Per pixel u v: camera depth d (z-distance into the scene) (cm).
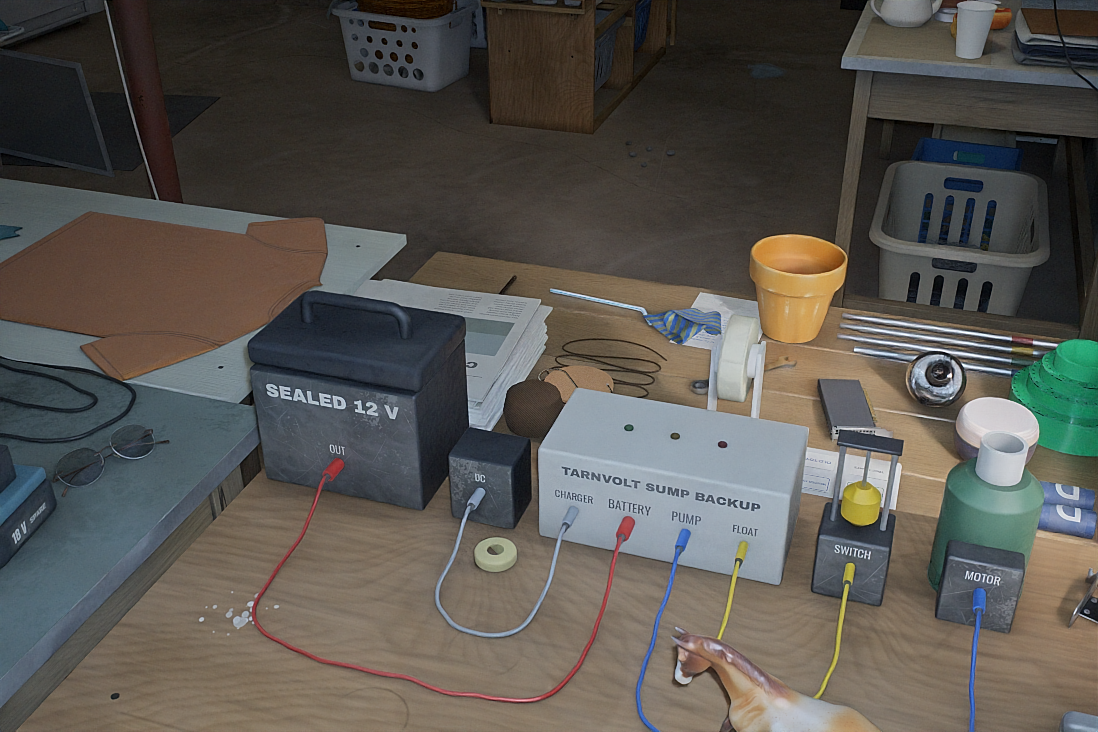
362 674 110.7
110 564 124.6
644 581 121.5
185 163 465.0
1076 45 268.3
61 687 109.7
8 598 120.3
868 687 108.8
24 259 202.1
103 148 445.1
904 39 294.2
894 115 289.3
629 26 525.1
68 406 151.4
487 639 114.5
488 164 461.8
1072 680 109.4
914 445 156.3
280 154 472.9
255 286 192.7
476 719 105.8
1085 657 111.9
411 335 129.0
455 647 113.6
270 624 116.6
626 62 533.6
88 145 448.6
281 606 118.8
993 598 112.9
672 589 120.4
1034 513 112.2
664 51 587.7
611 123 501.8
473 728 104.9
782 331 178.6
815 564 117.8
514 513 127.8
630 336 182.3
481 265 204.4
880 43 291.4
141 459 141.1
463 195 434.9
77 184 446.8
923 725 104.9
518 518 129.3
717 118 506.0
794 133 488.9
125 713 106.9
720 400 166.2
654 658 112.1
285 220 215.3
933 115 286.3
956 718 105.5
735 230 405.9
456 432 137.6
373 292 178.9
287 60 585.7
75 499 134.4
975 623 114.9
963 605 114.4
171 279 195.1
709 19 646.3
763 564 119.8
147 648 113.9
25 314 184.8
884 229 336.6
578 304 191.6
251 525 130.0
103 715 106.7
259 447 295.3
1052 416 153.9
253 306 186.6
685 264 383.3
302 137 489.9
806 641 113.9
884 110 289.5
